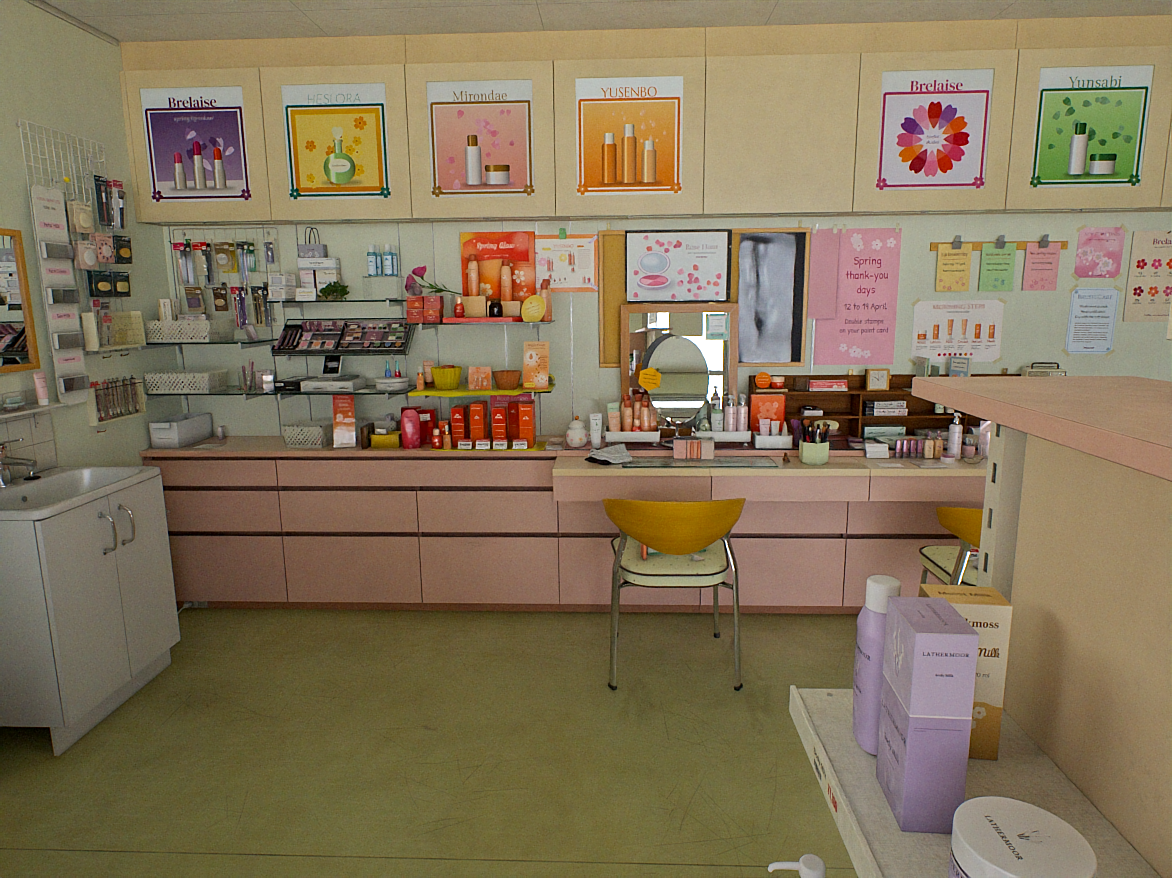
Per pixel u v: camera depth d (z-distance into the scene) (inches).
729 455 122.46
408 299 123.93
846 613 128.18
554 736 93.26
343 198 124.35
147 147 124.23
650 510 97.17
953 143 118.73
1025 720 29.70
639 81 119.07
